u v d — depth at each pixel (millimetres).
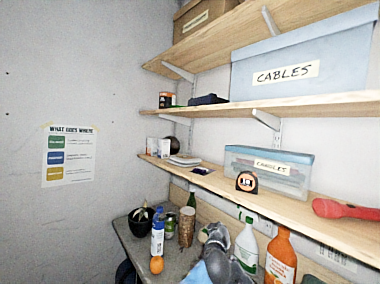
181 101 1123
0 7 559
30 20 614
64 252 759
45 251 707
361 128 462
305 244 560
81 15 727
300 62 358
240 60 466
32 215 666
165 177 1171
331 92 319
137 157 993
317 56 336
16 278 647
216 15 551
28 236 662
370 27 282
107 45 816
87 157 793
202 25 600
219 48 664
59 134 706
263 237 659
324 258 521
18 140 618
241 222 740
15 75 598
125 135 925
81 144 770
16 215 632
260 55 423
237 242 654
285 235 531
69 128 730
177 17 708
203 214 924
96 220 850
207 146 926
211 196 897
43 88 657
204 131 946
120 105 890
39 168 669
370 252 262
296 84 363
